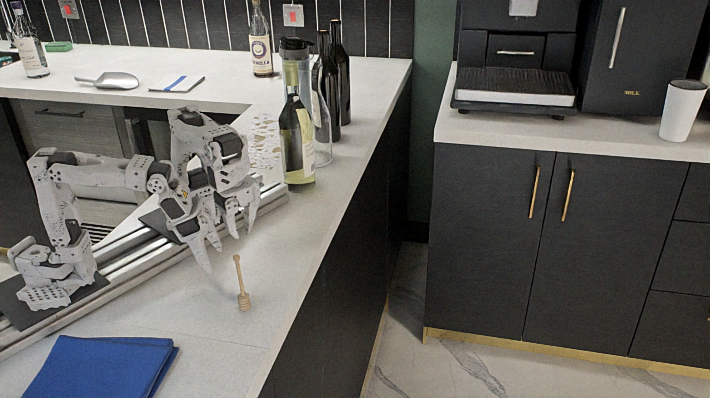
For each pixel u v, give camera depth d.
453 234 1.743
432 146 2.344
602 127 1.539
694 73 1.685
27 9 2.471
